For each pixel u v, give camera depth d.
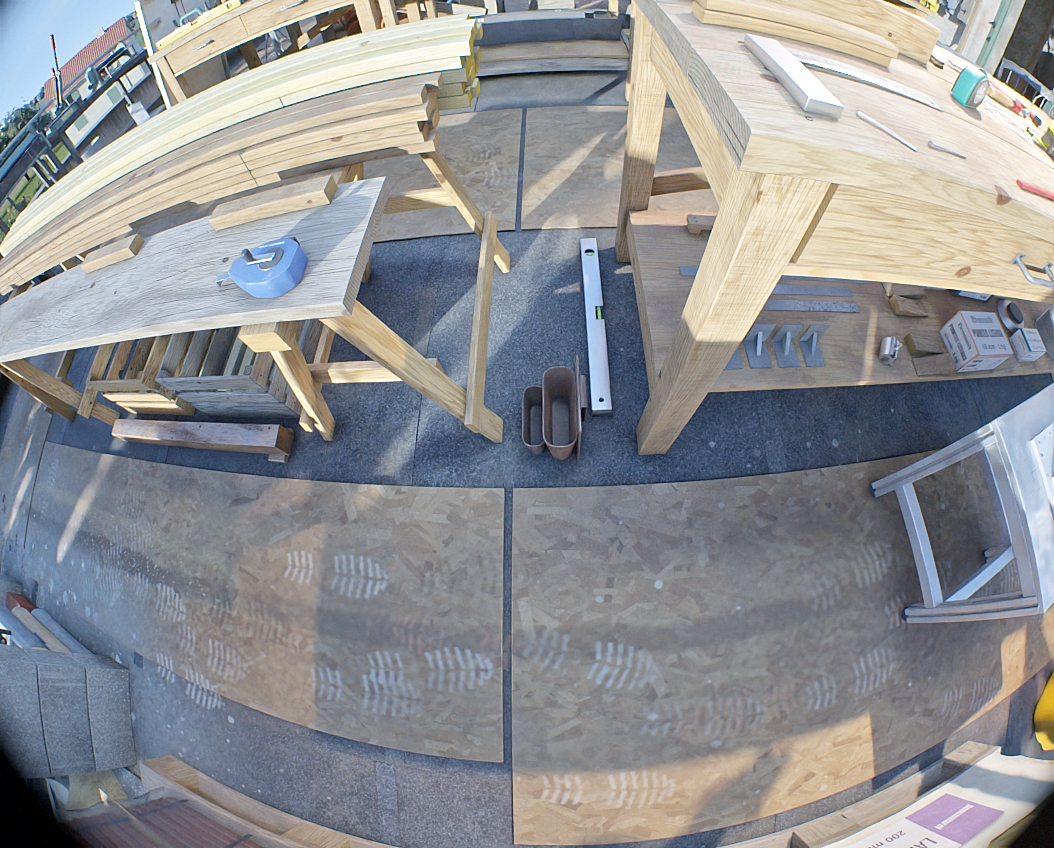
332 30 2.106
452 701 0.758
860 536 0.859
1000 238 0.313
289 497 0.989
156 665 0.736
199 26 1.137
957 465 0.901
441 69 0.622
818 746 0.623
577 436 0.892
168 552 0.902
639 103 0.813
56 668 0.432
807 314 0.923
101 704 0.533
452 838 0.586
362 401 1.121
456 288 1.281
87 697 0.495
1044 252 0.306
